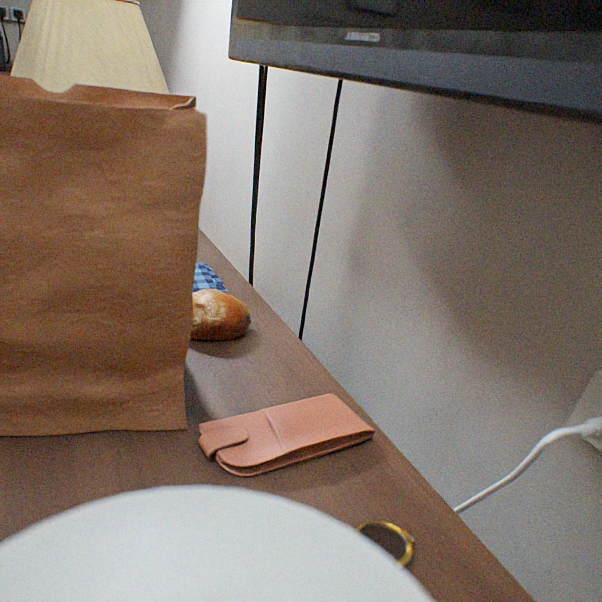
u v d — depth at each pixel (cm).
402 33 43.3
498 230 53.9
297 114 90.9
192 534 18.4
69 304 45.1
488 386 57.3
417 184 64.5
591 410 45.2
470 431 60.6
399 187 67.7
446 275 61.5
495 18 34.7
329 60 53.7
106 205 41.0
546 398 50.7
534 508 53.3
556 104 31.3
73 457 50.2
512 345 53.8
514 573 56.7
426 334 65.9
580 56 29.8
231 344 72.8
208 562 17.1
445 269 61.6
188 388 62.3
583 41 29.5
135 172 40.3
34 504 44.8
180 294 46.9
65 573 16.5
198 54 136.8
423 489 51.5
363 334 79.1
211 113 132.4
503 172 52.6
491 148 53.6
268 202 106.1
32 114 36.6
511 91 34.1
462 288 59.4
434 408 66.0
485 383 57.7
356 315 80.4
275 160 101.0
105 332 47.3
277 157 100.0
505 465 56.3
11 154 37.9
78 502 45.5
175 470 50.2
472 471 60.9
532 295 50.9
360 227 76.9
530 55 32.7
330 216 84.4
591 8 28.9
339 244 82.8
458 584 42.3
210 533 18.5
